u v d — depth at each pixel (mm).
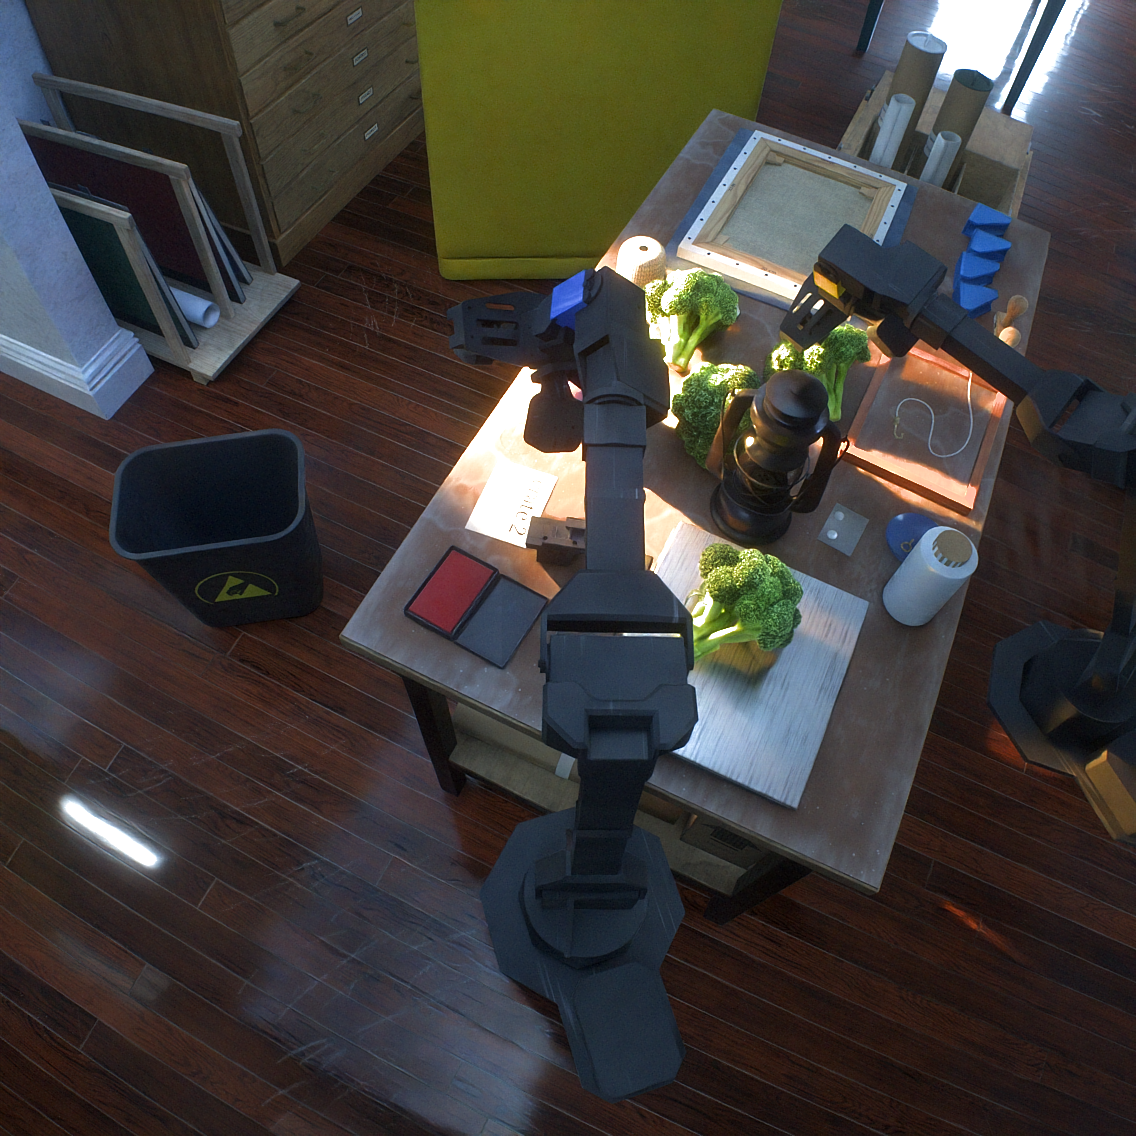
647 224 1397
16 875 1566
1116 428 732
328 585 1904
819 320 956
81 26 1878
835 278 836
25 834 1605
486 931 1584
